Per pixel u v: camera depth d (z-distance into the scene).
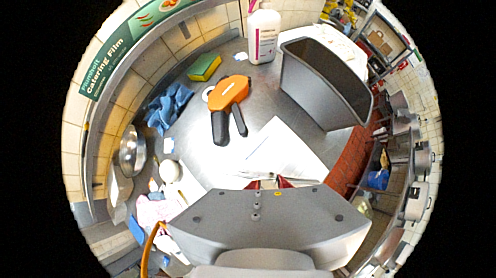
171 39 0.192
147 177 0.278
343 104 0.155
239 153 0.283
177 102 0.284
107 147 0.185
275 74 0.317
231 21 0.282
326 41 0.305
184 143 0.291
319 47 0.180
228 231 0.051
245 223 0.059
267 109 0.299
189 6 0.079
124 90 0.171
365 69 0.356
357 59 0.366
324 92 0.178
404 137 0.434
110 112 0.151
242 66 0.325
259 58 0.292
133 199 0.263
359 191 0.790
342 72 0.185
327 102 0.192
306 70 0.170
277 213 0.067
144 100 0.269
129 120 0.266
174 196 0.268
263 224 0.057
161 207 0.234
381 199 0.627
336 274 0.354
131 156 0.268
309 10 0.348
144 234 0.232
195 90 0.316
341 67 0.177
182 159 0.285
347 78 0.185
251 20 0.151
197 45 0.301
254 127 0.292
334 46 0.295
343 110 0.165
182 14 0.084
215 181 0.275
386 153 0.709
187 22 0.172
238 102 0.294
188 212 0.067
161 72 0.274
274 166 0.277
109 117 0.154
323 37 0.302
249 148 0.284
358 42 0.662
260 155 0.281
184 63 0.306
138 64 0.160
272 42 0.235
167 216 0.228
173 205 0.252
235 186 0.272
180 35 0.205
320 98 0.202
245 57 0.331
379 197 0.682
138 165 0.218
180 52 0.272
